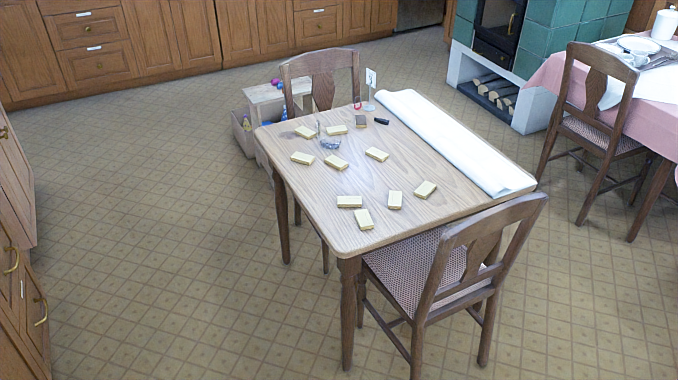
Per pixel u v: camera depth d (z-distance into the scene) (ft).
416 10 15.503
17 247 6.535
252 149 10.428
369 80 6.985
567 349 6.993
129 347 6.993
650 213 9.227
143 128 11.443
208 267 8.156
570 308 7.542
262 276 8.011
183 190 9.701
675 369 6.759
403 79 13.396
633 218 9.118
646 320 7.377
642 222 8.301
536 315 7.440
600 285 7.891
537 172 9.463
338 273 8.066
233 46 13.350
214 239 8.659
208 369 6.734
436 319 5.672
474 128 11.493
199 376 6.654
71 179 9.958
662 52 8.736
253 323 7.312
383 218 5.389
